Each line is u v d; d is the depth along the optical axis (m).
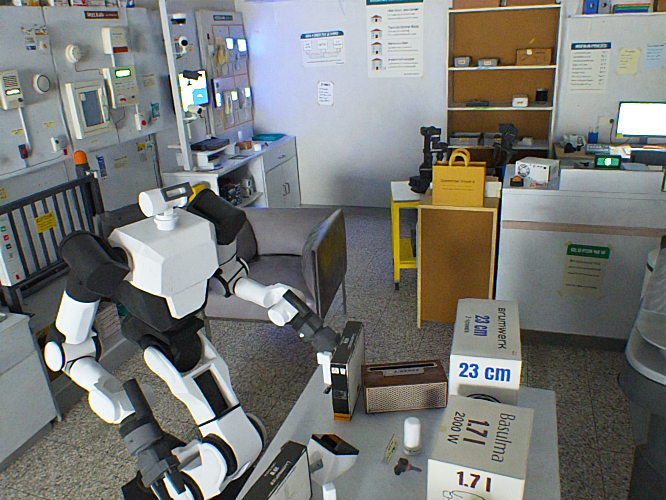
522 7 3.999
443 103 4.783
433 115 4.851
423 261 3.154
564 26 4.247
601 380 2.730
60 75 3.006
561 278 2.900
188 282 1.490
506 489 0.931
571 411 2.527
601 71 4.281
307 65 5.041
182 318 1.544
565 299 2.937
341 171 5.342
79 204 3.381
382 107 4.971
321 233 2.898
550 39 4.307
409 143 5.019
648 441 1.164
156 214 1.418
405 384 1.410
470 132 4.794
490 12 4.373
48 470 2.351
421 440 1.348
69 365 1.406
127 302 1.544
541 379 2.774
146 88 3.721
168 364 1.586
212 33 4.590
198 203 1.644
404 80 4.814
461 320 1.302
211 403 1.654
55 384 2.699
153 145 3.985
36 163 2.903
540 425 1.369
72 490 2.236
